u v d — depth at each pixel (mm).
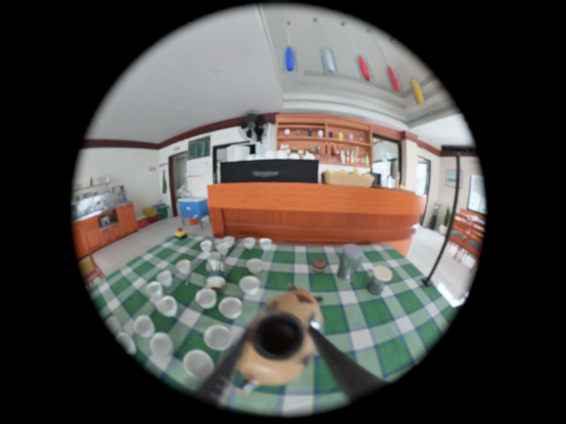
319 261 512
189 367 97
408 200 645
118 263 974
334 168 2634
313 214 815
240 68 960
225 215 906
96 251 845
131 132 1475
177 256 566
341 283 437
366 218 768
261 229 891
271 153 866
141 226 2400
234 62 832
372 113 1955
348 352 169
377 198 689
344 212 782
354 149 2439
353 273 430
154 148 2797
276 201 789
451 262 819
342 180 864
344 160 2337
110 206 1486
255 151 2187
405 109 1448
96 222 929
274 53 942
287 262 603
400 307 243
